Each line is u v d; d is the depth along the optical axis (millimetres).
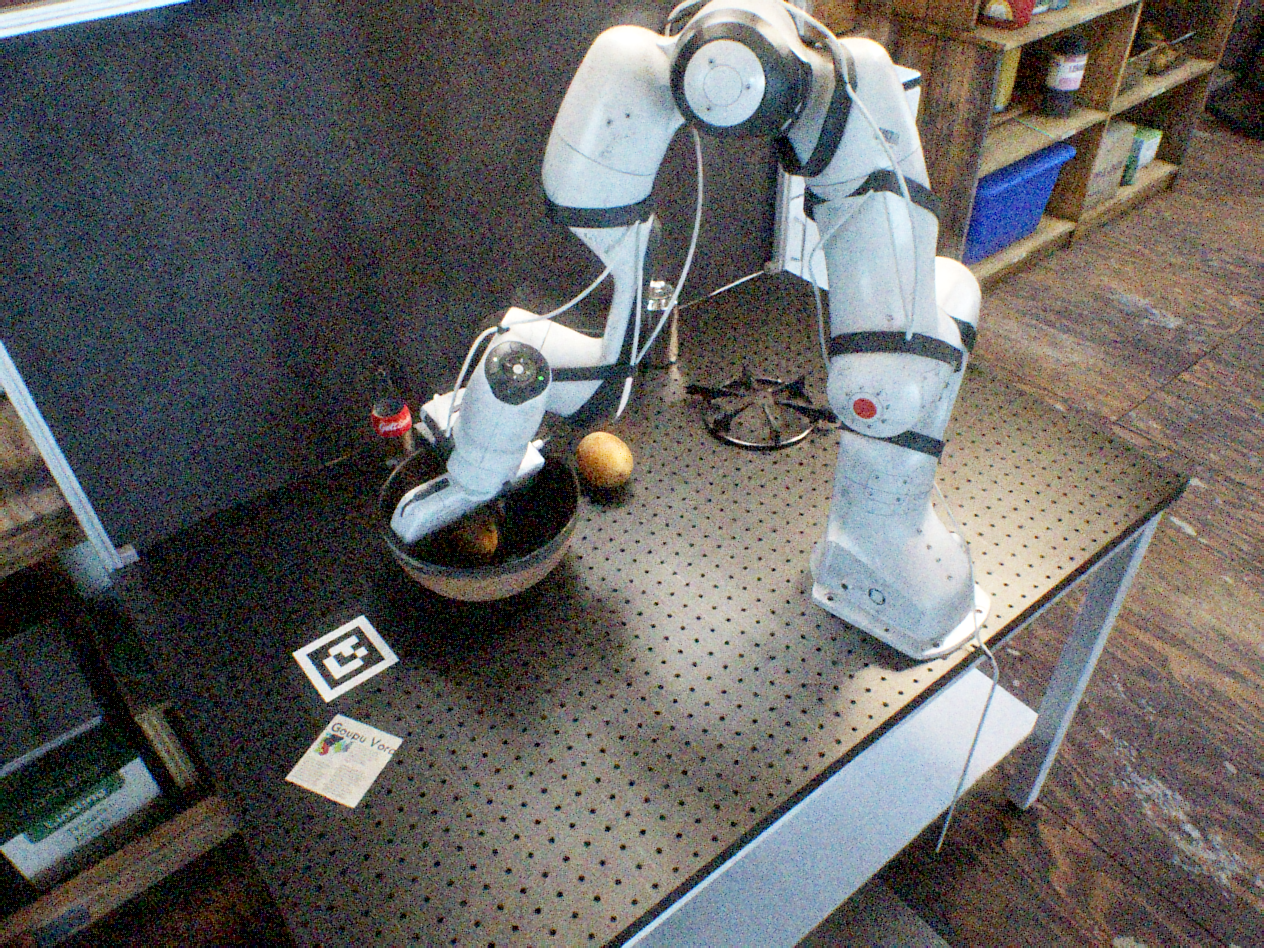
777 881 1541
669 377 1548
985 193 3052
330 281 1267
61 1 919
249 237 1168
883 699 1065
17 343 1065
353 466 1402
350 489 1363
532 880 920
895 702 1061
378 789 1000
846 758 1030
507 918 893
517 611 1180
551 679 1100
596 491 1344
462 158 1293
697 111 815
